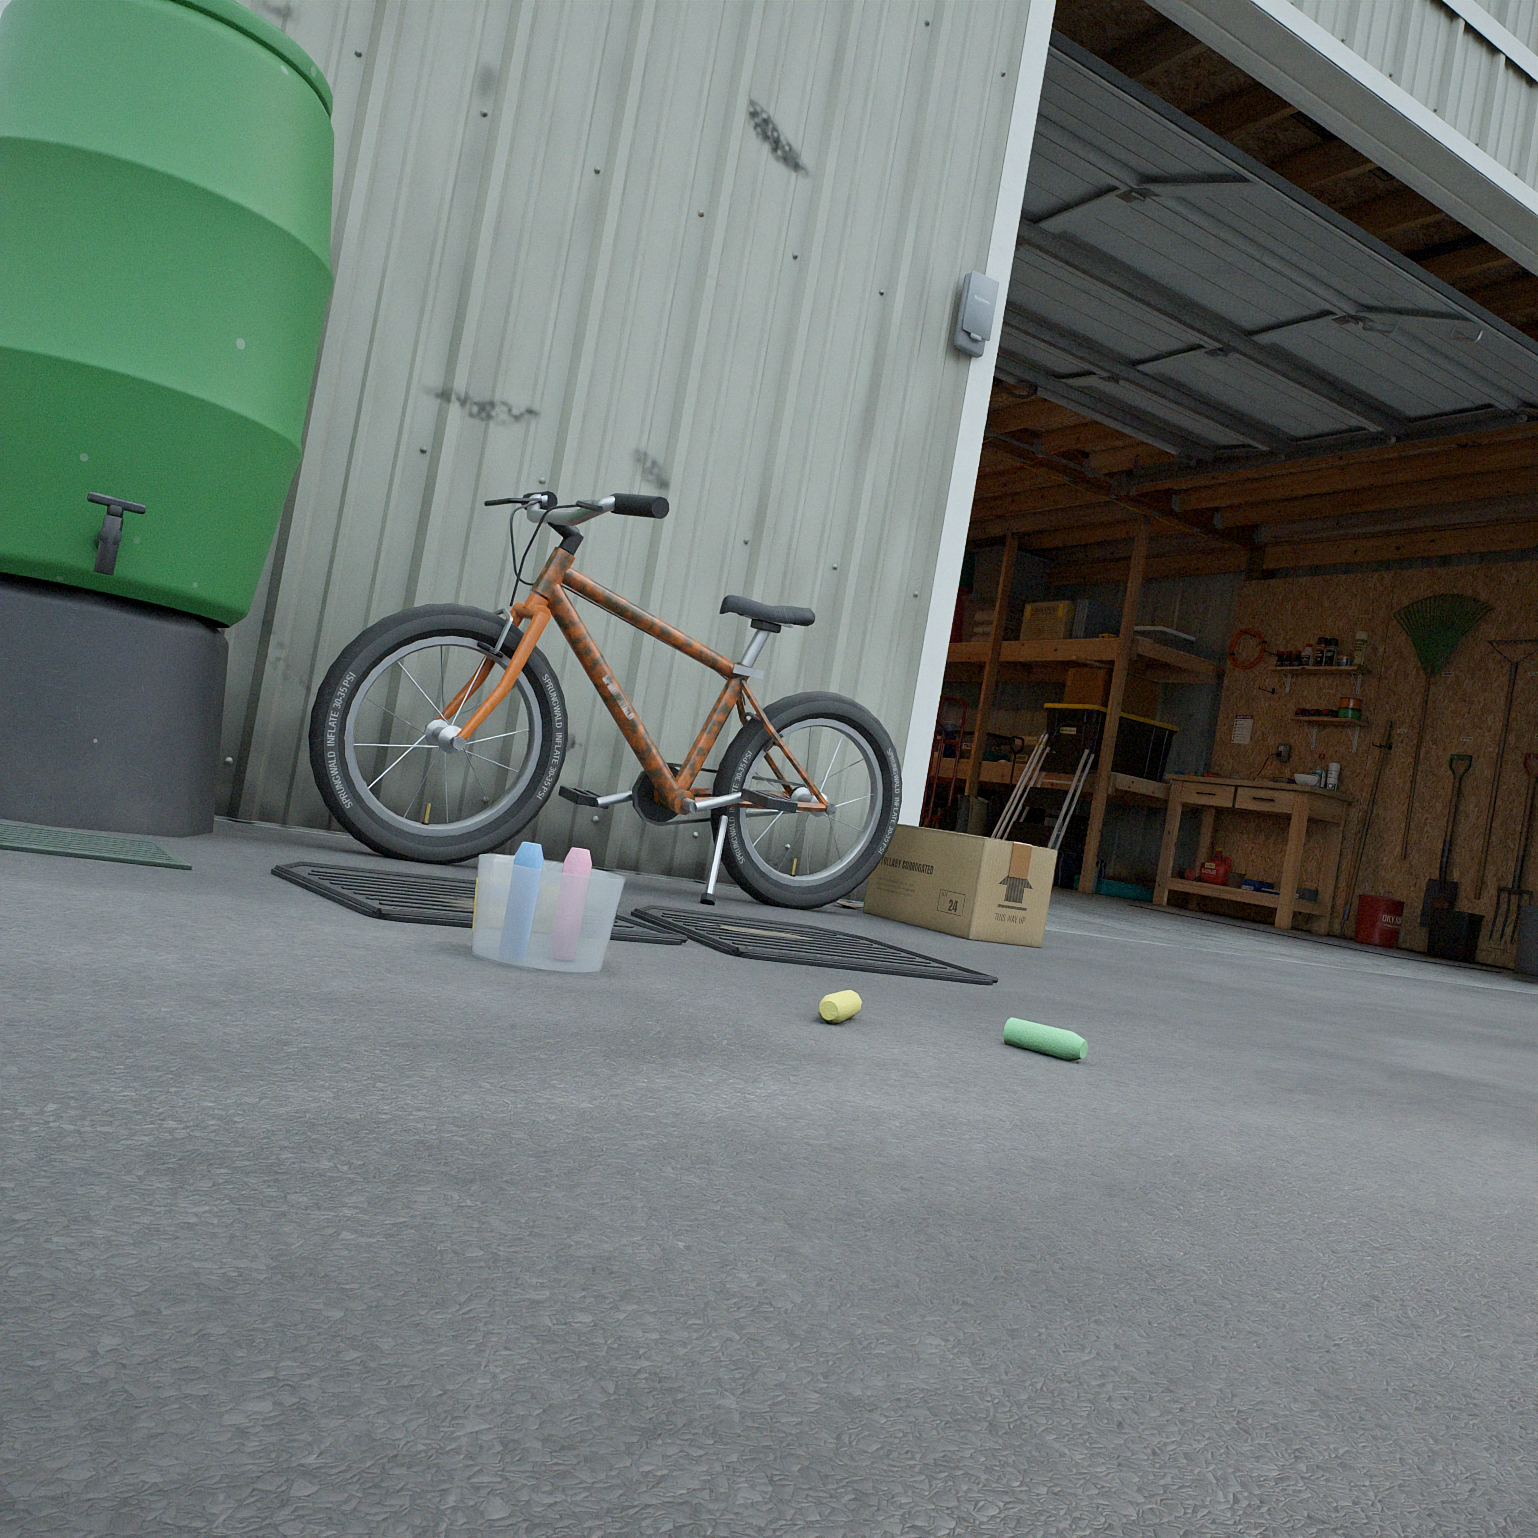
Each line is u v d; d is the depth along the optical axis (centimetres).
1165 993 194.2
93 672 164.4
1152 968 244.1
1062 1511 33.5
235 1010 75.4
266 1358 34.4
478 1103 63.9
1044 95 391.8
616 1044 84.5
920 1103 82.3
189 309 164.1
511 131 235.9
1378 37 368.4
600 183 247.6
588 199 246.5
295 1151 51.8
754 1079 80.9
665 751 262.8
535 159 240.2
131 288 160.3
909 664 294.0
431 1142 56.2
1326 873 828.5
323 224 183.5
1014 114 297.3
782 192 268.8
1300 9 348.0
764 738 228.8
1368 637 835.8
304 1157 51.3
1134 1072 110.6
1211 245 477.9
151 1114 53.4
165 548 167.1
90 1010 69.4
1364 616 840.6
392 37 223.8
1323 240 437.7
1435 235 491.7
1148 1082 106.5
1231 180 409.5
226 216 166.1
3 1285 36.0
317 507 224.0
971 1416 38.2
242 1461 29.4
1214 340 538.4
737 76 260.3
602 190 247.5
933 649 294.8
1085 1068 108.2
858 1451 34.8
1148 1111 93.2
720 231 259.7
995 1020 129.3
